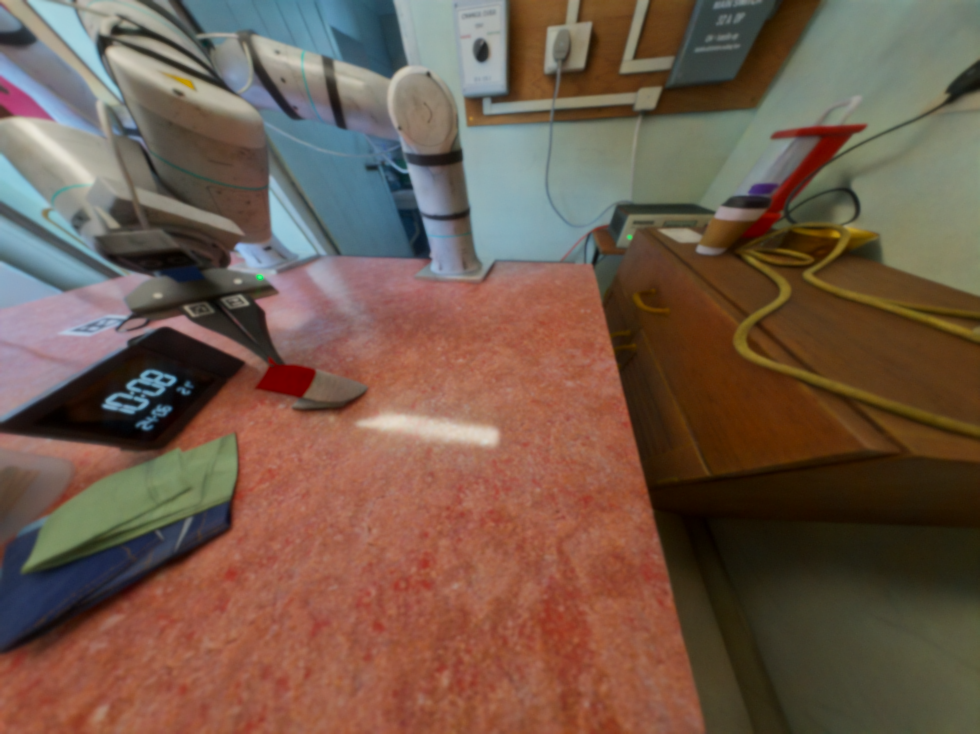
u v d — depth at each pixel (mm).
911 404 176
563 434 286
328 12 1473
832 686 376
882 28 443
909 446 152
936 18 377
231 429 307
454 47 696
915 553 320
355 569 197
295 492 245
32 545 195
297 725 142
